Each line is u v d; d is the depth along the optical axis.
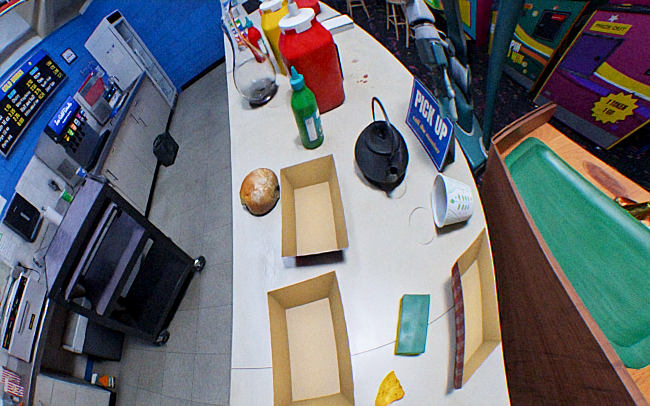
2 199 1.693
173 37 3.449
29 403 1.015
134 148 2.751
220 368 1.328
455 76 0.175
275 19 0.550
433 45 0.108
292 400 0.281
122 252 1.462
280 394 0.275
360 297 0.287
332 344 0.285
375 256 0.295
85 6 2.956
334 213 0.376
